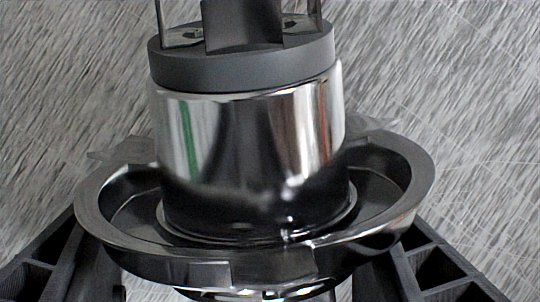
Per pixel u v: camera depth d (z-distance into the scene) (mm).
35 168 132
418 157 114
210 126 99
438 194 136
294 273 90
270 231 103
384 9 133
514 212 137
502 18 135
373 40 134
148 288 134
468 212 137
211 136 100
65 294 102
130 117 132
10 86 131
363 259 100
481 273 99
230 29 98
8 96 131
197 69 98
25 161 132
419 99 135
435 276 108
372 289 107
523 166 137
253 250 95
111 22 131
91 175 118
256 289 89
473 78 135
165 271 99
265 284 88
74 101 132
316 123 102
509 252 137
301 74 100
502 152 136
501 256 137
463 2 134
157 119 105
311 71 101
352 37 133
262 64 98
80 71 131
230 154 100
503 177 136
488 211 137
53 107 132
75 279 105
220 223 103
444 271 105
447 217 136
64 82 131
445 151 136
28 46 131
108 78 132
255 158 100
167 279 99
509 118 136
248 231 102
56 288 99
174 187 106
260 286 88
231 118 99
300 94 100
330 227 106
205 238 105
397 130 135
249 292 105
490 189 136
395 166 118
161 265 99
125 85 132
